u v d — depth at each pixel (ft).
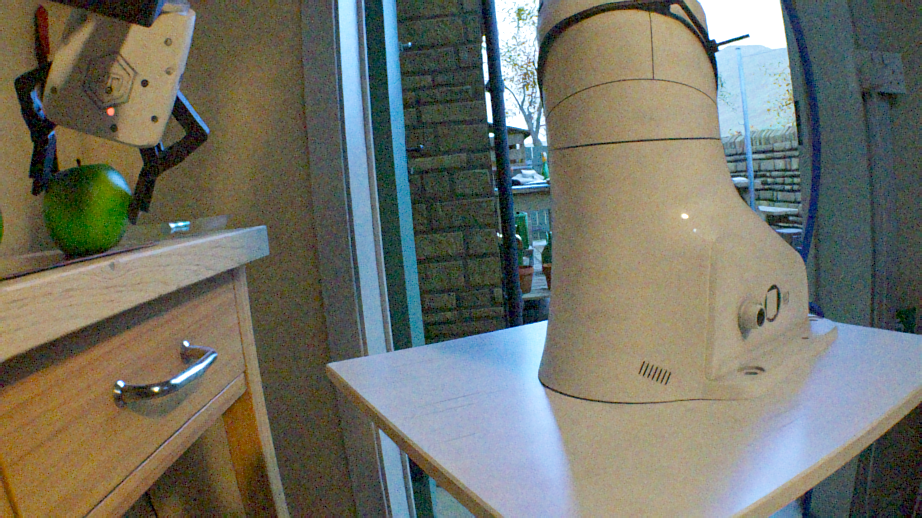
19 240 2.667
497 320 9.677
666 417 1.010
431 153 9.389
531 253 16.121
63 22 3.045
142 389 1.300
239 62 3.397
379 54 4.424
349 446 3.601
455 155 9.395
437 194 9.443
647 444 0.914
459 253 9.545
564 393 1.195
